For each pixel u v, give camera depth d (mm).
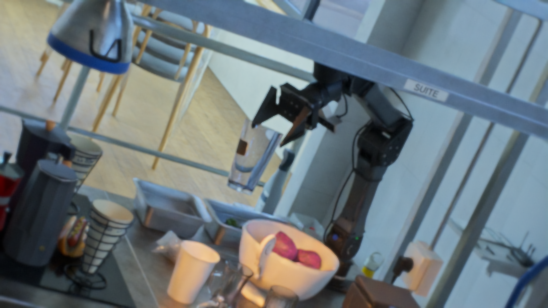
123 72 2670
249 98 8197
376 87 2952
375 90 2956
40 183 2586
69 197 2618
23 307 2477
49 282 2590
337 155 5011
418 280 3113
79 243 2721
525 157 4056
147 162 6520
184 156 6858
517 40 4265
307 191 5033
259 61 4795
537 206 3843
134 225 3078
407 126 3065
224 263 3090
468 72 4473
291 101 2820
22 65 7175
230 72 8581
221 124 7722
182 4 2432
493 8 4442
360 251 4787
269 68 4821
